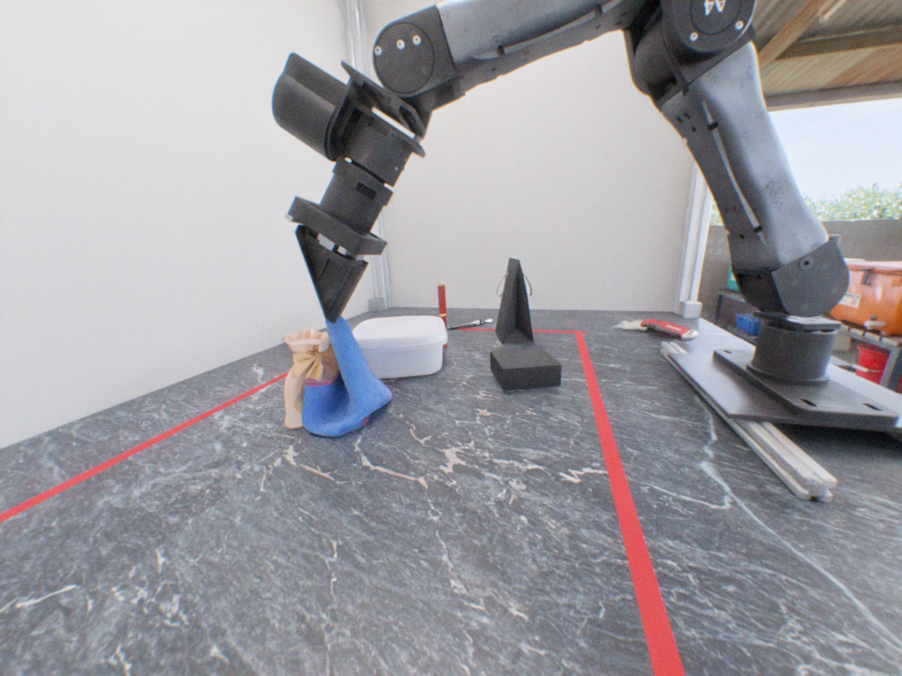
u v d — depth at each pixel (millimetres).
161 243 479
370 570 201
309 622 174
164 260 484
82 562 211
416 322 540
